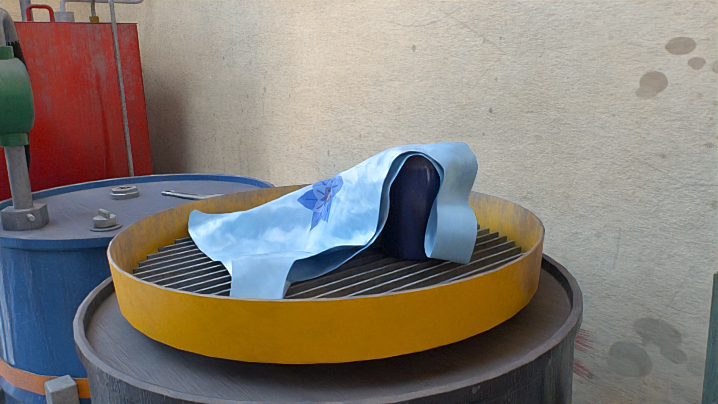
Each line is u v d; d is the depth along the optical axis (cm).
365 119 132.6
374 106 129.6
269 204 78.9
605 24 88.1
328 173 146.4
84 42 173.7
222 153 187.2
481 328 54.9
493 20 102.8
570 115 94.8
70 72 172.5
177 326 53.1
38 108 168.7
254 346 50.6
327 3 136.0
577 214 96.7
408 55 119.4
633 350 93.2
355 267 68.4
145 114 187.9
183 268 70.1
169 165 220.8
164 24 204.0
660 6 81.9
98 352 60.4
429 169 66.4
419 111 119.7
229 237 77.4
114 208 123.7
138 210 121.1
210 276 67.8
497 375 50.1
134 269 70.4
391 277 66.1
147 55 219.5
